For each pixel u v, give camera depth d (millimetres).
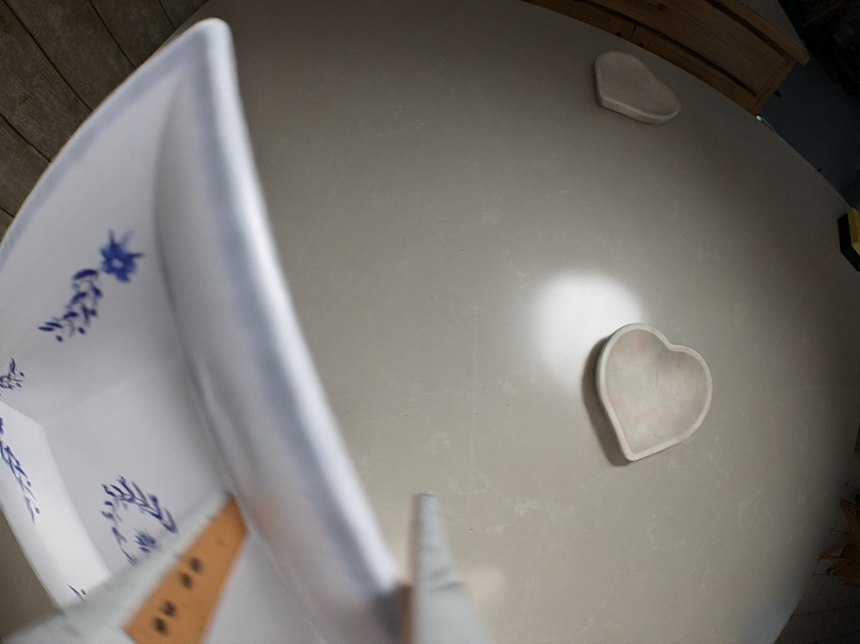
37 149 351
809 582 905
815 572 914
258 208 60
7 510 104
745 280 374
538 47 451
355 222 393
